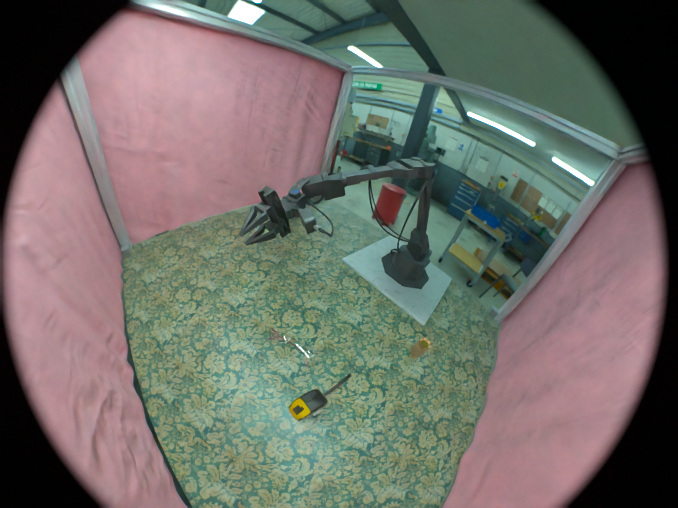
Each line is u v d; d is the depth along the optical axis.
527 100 1.209
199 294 0.501
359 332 0.544
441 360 0.513
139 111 0.322
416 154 2.632
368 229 1.011
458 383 0.455
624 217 0.187
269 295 0.570
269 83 0.580
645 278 0.115
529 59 0.687
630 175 0.183
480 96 0.432
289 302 0.569
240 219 0.834
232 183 0.795
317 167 1.112
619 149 0.192
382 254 0.843
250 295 0.552
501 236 1.819
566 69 0.551
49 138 0.126
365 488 0.232
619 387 0.097
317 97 0.775
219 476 0.196
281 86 0.620
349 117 3.576
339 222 0.996
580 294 0.267
